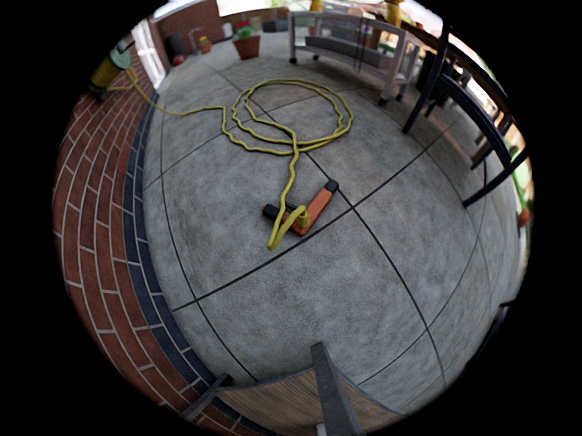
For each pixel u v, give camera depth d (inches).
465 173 22.09
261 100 29.50
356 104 28.56
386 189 20.69
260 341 14.01
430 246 17.17
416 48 12.81
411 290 15.23
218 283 16.77
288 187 19.76
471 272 13.95
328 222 19.26
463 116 36.79
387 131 25.34
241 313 15.42
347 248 18.01
